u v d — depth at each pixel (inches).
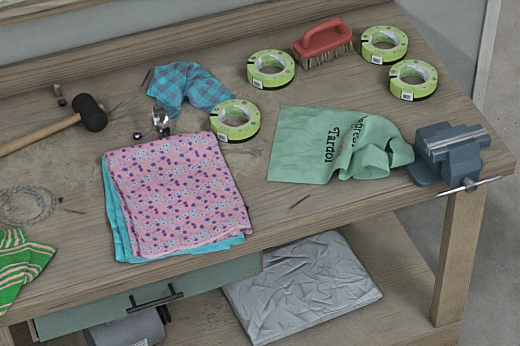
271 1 111.00
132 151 99.23
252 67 107.08
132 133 103.01
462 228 108.86
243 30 111.82
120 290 92.12
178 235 93.36
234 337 120.05
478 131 95.11
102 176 99.15
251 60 107.83
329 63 109.49
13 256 91.45
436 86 106.73
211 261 93.83
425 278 125.22
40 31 103.92
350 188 97.45
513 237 138.40
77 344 119.85
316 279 123.92
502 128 152.32
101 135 102.91
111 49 107.40
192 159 99.24
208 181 97.39
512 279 133.71
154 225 94.02
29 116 104.97
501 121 153.31
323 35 109.25
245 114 103.71
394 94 105.84
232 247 93.54
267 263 125.92
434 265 135.50
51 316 93.08
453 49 126.33
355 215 96.65
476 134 94.85
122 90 107.31
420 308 122.26
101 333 113.36
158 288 95.68
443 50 125.84
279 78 105.85
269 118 104.05
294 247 127.51
